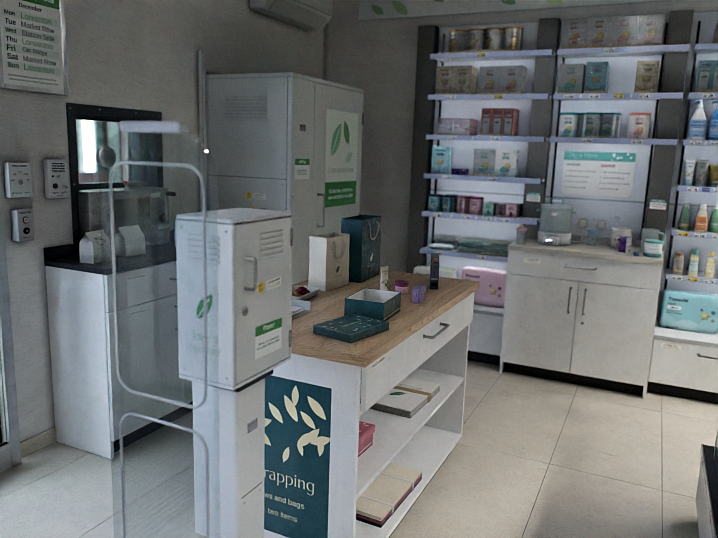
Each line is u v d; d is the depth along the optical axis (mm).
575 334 4004
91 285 2815
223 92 3706
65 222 3008
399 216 4991
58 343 2974
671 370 3899
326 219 4037
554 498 2731
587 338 3975
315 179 3850
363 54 4914
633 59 4080
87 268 2803
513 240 4603
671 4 3957
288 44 4574
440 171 4530
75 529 2397
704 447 2538
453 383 2960
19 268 2815
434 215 4572
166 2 3442
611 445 3257
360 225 2804
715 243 4036
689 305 3987
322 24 4686
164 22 3445
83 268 2815
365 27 4873
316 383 1940
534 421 3521
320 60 5014
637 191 4190
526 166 4481
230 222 1508
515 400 3815
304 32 4753
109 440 2921
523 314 4131
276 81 3537
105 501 2591
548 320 4065
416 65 4614
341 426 1924
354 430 1905
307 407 1968
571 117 4088
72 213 3033
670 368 3900
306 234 3825
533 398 3857
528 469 2977
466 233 4751
